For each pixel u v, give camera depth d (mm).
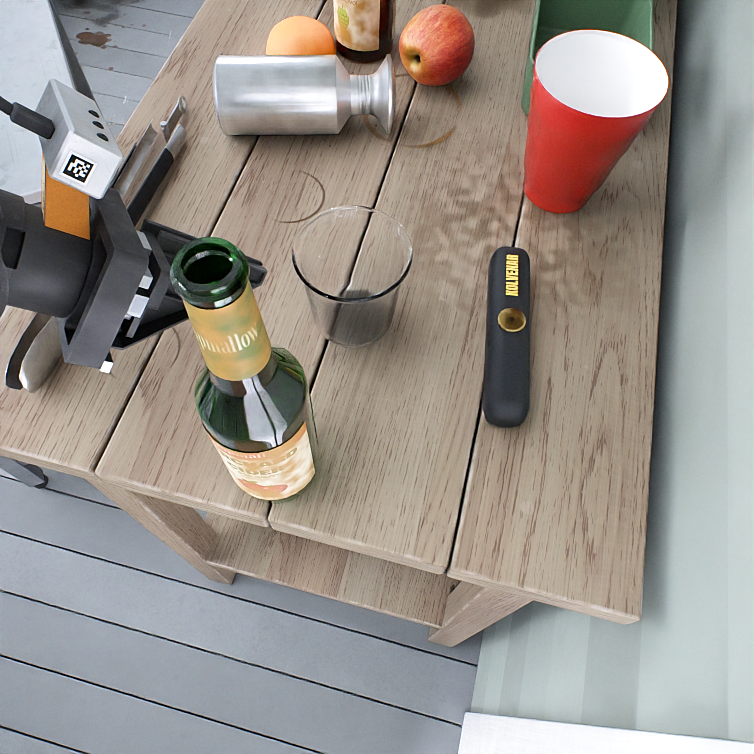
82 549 1148
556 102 450
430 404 467
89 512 1180
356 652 1079
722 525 376
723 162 516
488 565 414
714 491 394
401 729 1027
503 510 431
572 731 511
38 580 1121
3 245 318
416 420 461
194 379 472
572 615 613
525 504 433
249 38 658
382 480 439
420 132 599
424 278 520
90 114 320
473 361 485
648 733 382
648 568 450
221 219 544
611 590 408
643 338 498
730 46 544
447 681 1062
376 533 422
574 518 430
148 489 436
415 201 559
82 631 1084
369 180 569
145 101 610
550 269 528
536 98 471
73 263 332
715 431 413
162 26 1850
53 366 467
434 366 482
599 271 528
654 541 452
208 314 247
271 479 378
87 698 1037
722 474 391
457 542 421
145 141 574
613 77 508
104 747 1006
